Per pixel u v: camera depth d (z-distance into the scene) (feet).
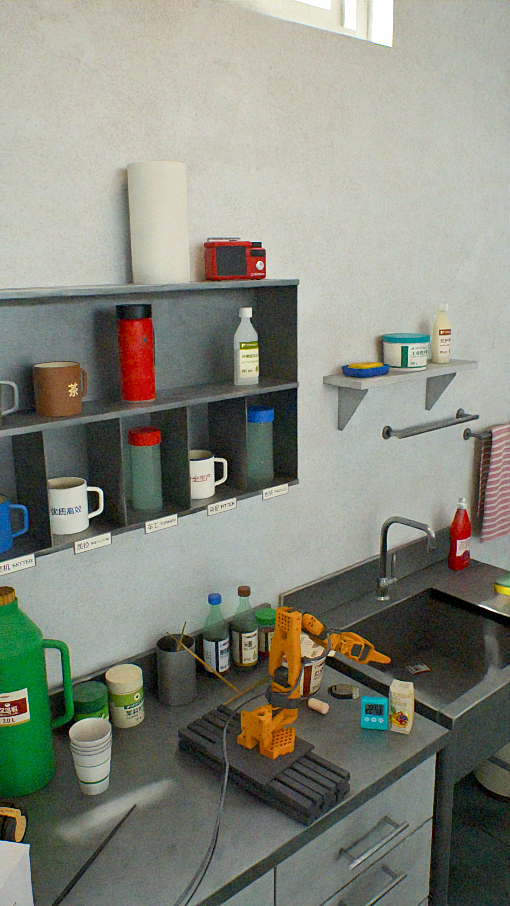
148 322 4.754
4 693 4.381
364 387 6.109
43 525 4.520
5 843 3.525
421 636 7.417
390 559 7.385
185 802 4.502
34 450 4.433
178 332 5.327
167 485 5.282
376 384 6.201
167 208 4.639
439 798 5.570
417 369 6.586
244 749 4.732
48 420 4.369
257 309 5.760
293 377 5.592
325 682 5.742
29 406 4.693
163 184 4.598
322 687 5.677
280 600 6.491
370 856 4.905
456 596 7.154
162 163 4.569
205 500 5.278
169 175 4.601
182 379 5.422
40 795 4.578
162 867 4.025
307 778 4.526
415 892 5.377
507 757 8.307
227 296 5.556
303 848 4.415
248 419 5.576
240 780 4.618
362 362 6.446
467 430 7.950
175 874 3.979
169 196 4.628
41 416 4.483
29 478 4.555
